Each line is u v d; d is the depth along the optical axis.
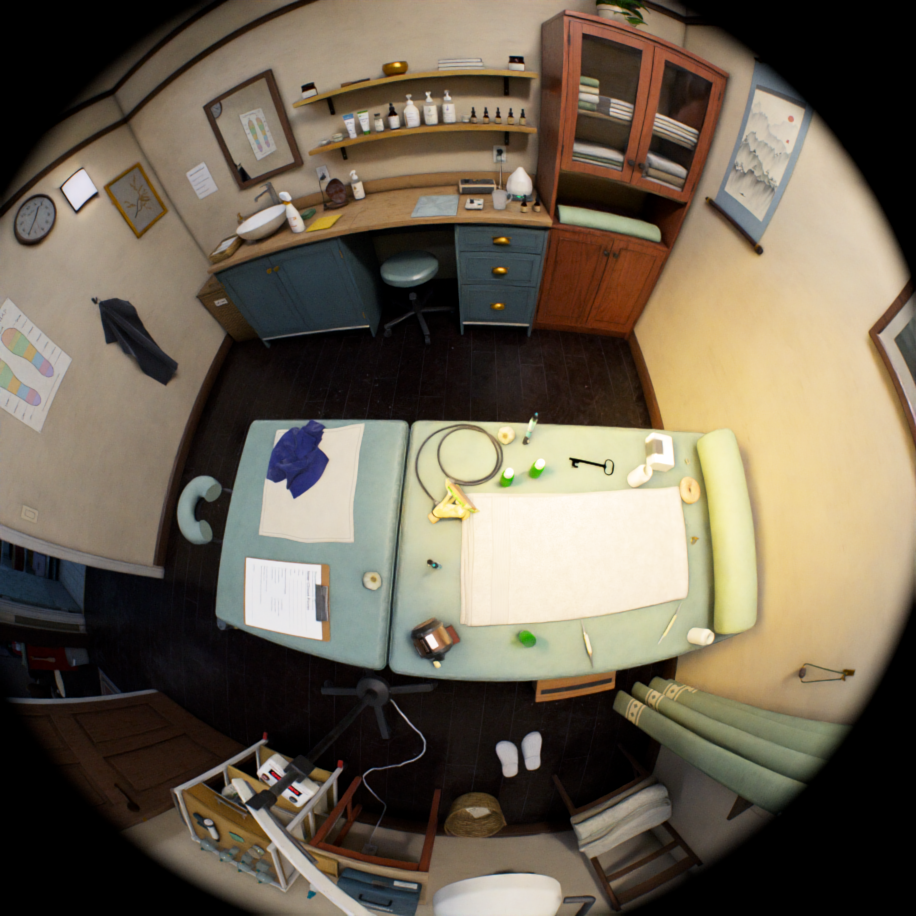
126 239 0.908
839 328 0.263
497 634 0.668
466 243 1.322
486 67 0.654
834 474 0.335
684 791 0.379
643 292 1.443
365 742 1.043
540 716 1.044
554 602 0.667
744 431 0.802
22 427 0.464
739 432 0.833
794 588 0.421
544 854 0.423
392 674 1.213
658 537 0.690
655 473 0.783
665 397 1.439
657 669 1.033
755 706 0.357
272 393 1.958
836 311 0.257
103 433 1.068
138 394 1.341
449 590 0.728
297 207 1.465
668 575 0.642
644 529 0.707
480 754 0.980
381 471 0.875
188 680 1.155
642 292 1.445
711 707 0.484
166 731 0.711
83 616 1.265
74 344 0.765
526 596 0.683
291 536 0.817
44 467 0.620
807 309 0.382
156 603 1.383
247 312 1.770
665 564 0.656
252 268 1.421
